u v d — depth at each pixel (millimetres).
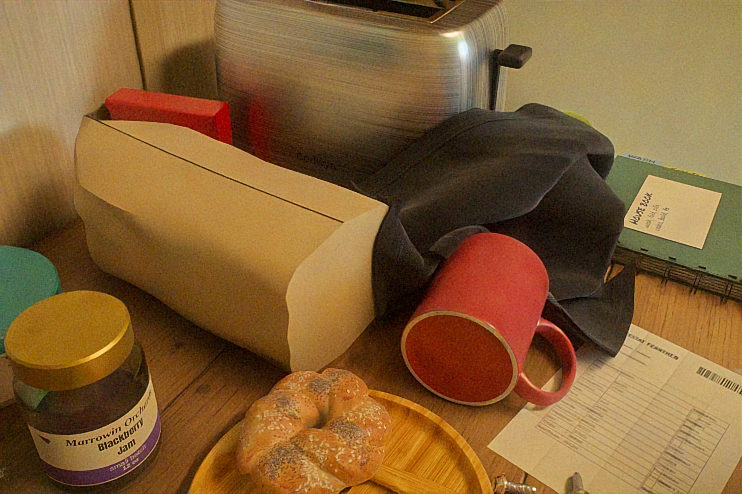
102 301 409
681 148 1309
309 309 467
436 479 432
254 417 423
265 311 463
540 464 450
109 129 573
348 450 401
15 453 449
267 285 445
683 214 662
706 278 593
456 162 572
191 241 480
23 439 459
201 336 541
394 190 593
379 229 509
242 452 408
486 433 470
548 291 527
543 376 514
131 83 705
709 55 1209
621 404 493
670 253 611
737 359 532
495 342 449
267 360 507
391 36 563
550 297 532
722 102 1237
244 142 686
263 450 406
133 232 519
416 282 525
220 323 499
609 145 591
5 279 493
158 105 645
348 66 589
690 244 621
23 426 467
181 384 501
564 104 1370
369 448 410
